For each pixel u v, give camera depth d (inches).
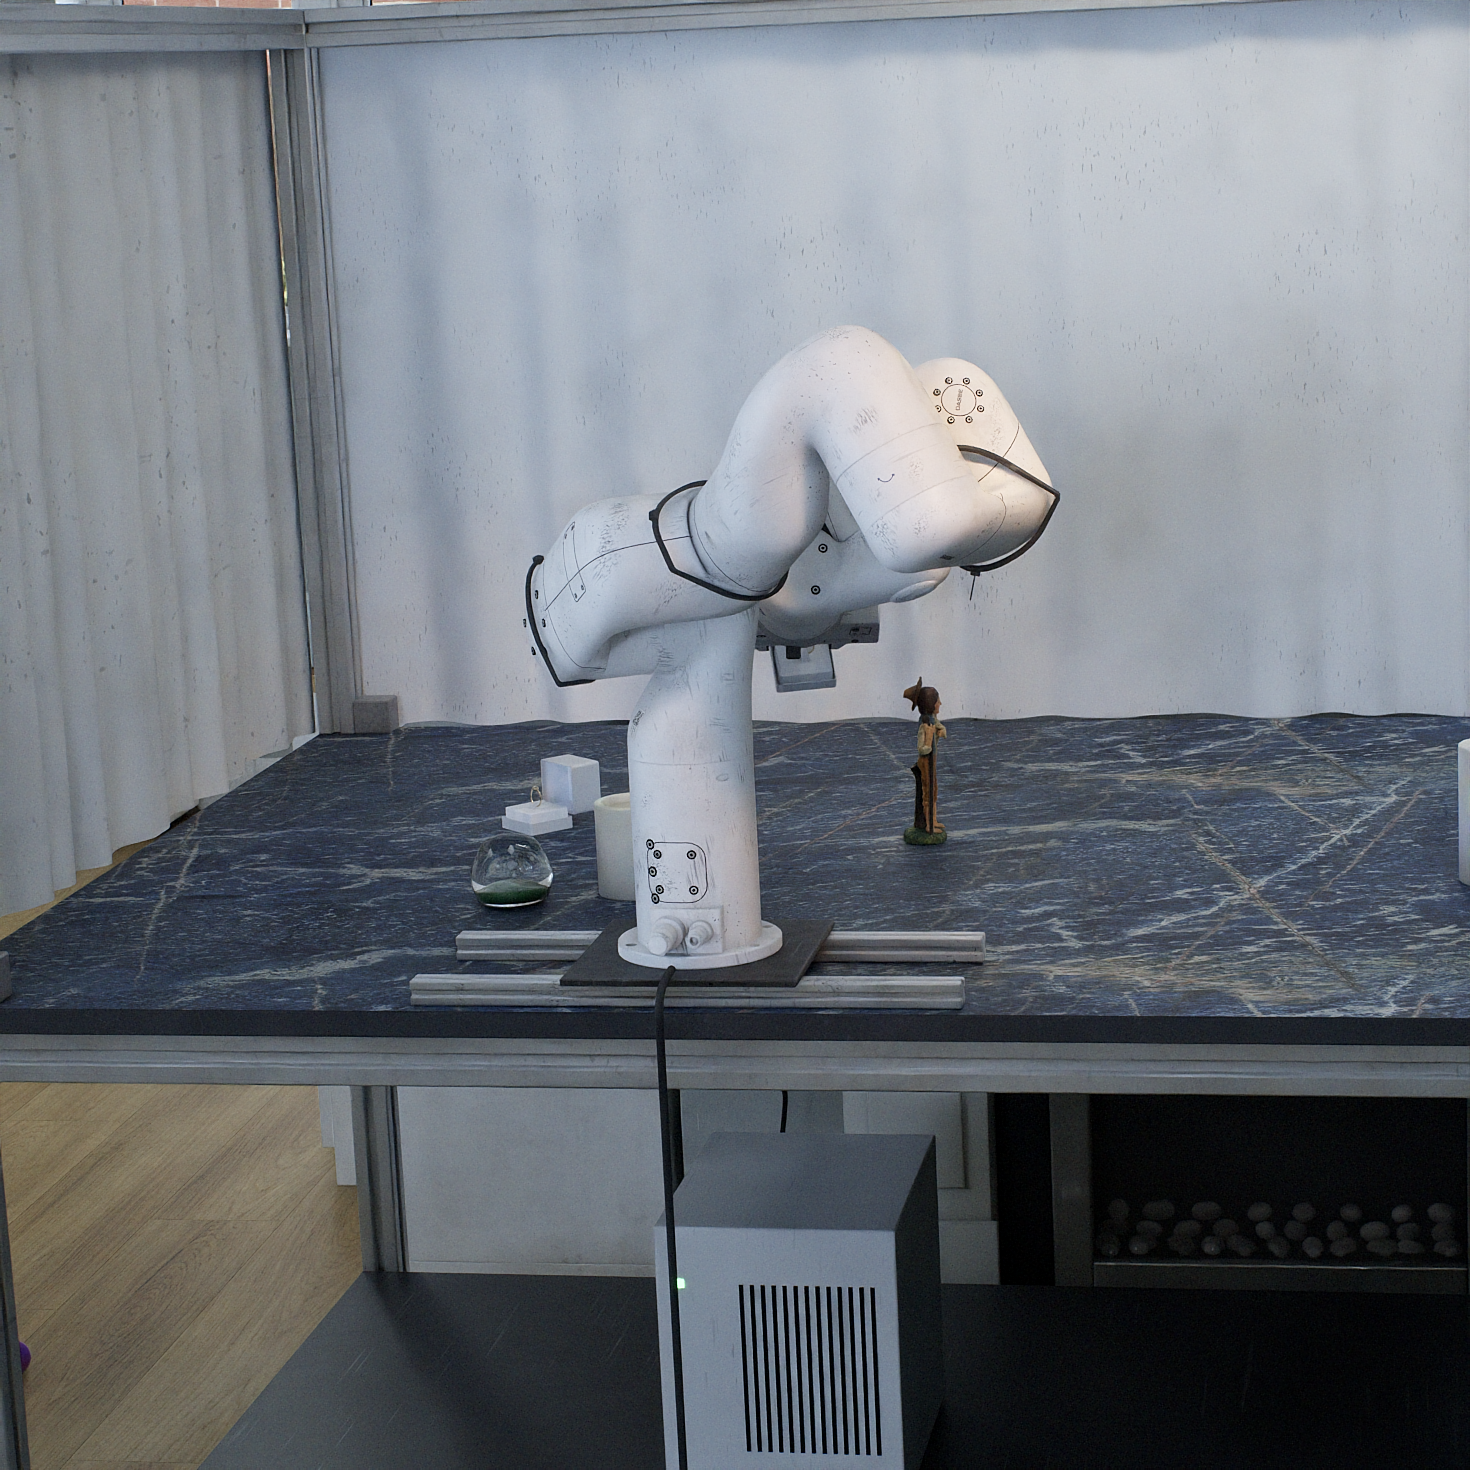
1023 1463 125.47
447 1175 168.56
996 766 132.16
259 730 140.60
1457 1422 127.37
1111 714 140.62
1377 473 136.91
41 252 117.83
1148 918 108.08
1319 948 103.59
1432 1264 155.54
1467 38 132.93
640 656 98.94
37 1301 173.38
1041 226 137.59
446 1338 140.56
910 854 118.24
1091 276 137.35
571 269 141.57
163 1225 184.11
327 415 142.06
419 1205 169.14
